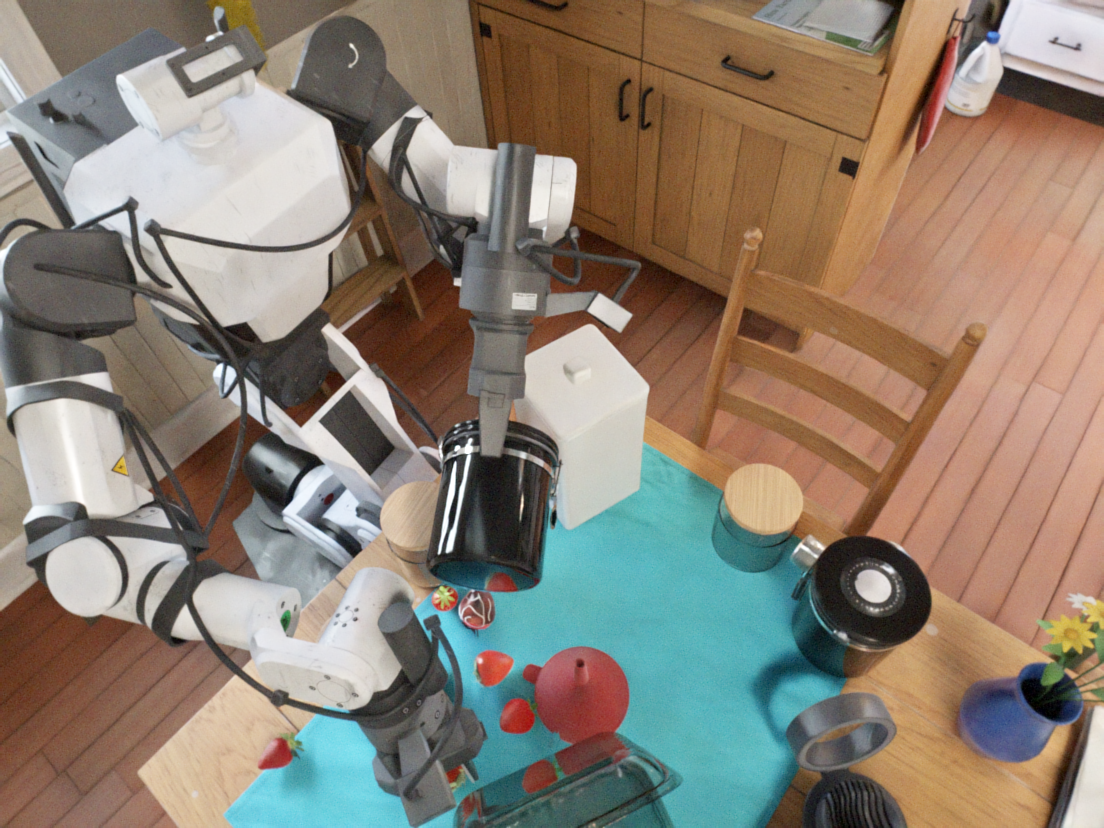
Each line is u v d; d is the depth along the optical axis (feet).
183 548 2.331
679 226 7.045
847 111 5.170
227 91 2.384
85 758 5.299
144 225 2.358
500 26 6.821
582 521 3.409
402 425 6.898
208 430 6.922
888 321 3.473
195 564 2.323
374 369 3.866
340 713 2.254
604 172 7.233
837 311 3.608
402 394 3.952
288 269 2.876
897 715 2.851
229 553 6.221
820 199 5.792
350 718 2.253
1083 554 5.739
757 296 3.822
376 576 2.383
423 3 6.484
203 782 2.862
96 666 5.705
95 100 2.654
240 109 2.701
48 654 5.784
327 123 2.791
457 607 3.224
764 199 6.180
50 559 2.248
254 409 3.648
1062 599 5.542
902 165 6.610
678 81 5.940
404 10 6.364
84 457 2.319
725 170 6.249
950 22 5.435
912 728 2.820
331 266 3.255
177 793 2.843
